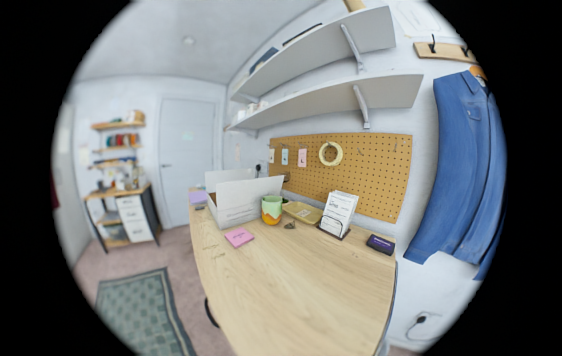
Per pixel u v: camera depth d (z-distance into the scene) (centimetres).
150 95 84.9
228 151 159.1
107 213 55.1
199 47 66.4
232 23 47.5
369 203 38.7
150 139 102.2
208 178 53.1
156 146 109.4
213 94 148.7
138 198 76.8
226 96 163.8
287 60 43.7
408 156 26.3
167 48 49.0
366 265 22.4
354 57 32.5
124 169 80.0
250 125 81.5
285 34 57.6
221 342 25.4
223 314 11.6
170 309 34.0
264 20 48.6
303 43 31.3
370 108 34.0
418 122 22.2
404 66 18.8
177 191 140.8
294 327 10.4
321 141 52.9
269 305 14.9
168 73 88.1
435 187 17.7
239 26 52.4
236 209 42.1
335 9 24.6
